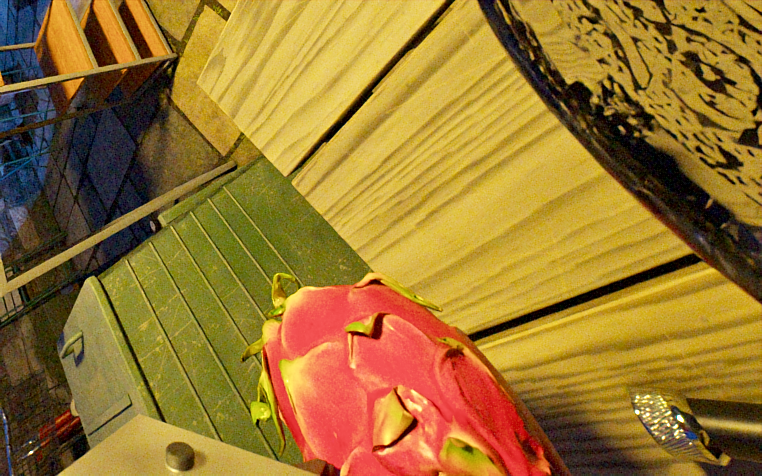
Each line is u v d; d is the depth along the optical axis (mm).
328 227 994
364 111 197
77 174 2829
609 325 135
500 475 71
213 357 685
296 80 228
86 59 1332
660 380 127
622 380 134
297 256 900
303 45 221
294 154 237
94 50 1724
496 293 161
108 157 2324
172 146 1726
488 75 153
